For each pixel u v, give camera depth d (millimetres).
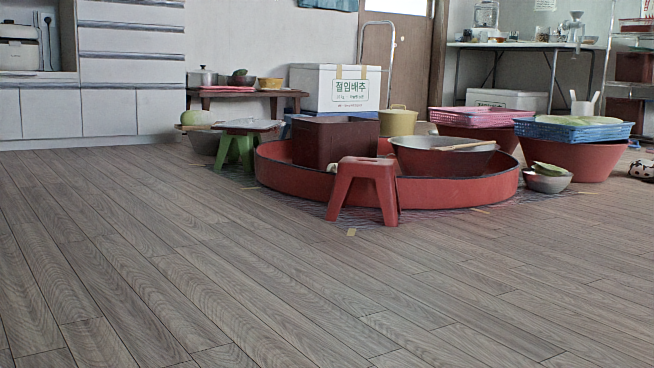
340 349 1108
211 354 1071
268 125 2812
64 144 3255
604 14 4632
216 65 4097
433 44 5311
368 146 2922
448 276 1510
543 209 2263
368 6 4881
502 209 2238
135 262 1525
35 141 3170
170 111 3498
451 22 5269
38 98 3085
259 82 4199
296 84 4298
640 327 1253
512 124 3314
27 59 3057
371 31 4928
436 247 1744
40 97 3090
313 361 1060
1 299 1270
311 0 4347
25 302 1260
